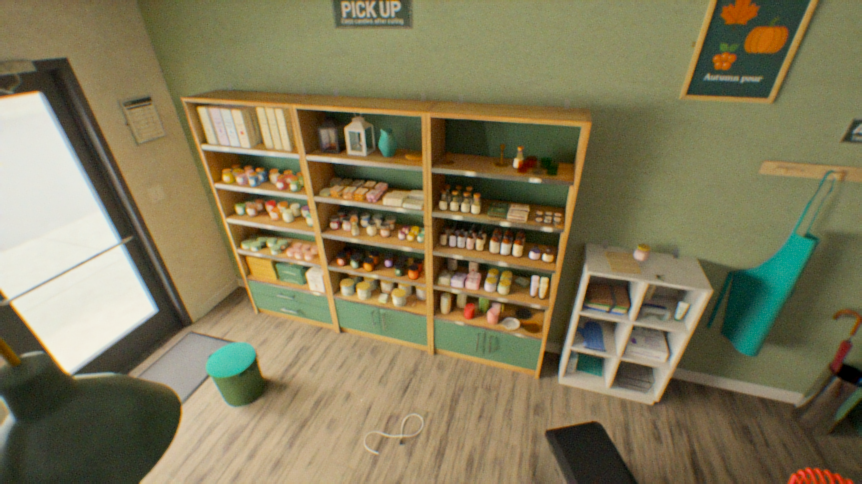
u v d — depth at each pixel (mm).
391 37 2206
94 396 538
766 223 2127
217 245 3538
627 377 2572
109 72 2480
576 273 2649
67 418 505
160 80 2804
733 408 2630
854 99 1748
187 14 2509
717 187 2106
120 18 2494
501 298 2557
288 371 2938
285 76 2531
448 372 2915
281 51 2449
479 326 2753
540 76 2082
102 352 2793
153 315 3134
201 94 2573
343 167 2753
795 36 1688
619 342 2511
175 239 3116
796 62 1741
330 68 2411
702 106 1934
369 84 2389
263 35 2429
